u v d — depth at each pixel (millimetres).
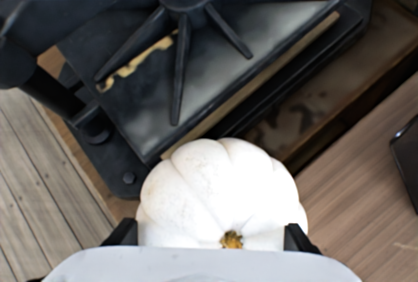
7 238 1412
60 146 1505
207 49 530
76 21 420
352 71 656
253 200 182
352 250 343
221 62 518
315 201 365
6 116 1614
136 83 535
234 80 504
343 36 608
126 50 538
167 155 581
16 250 1388
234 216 182
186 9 508
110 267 106
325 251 347
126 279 98
